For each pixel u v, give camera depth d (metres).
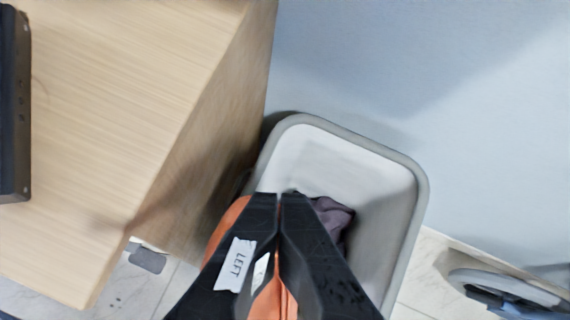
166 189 0.412
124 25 0.373
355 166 0.812
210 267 0.136
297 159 0.899
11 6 0.336
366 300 0.129
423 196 0.694
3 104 0.312
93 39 0.367
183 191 0.485
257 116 0.810
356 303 0.128
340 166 0.843
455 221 1.053
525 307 1.107
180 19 0.380
